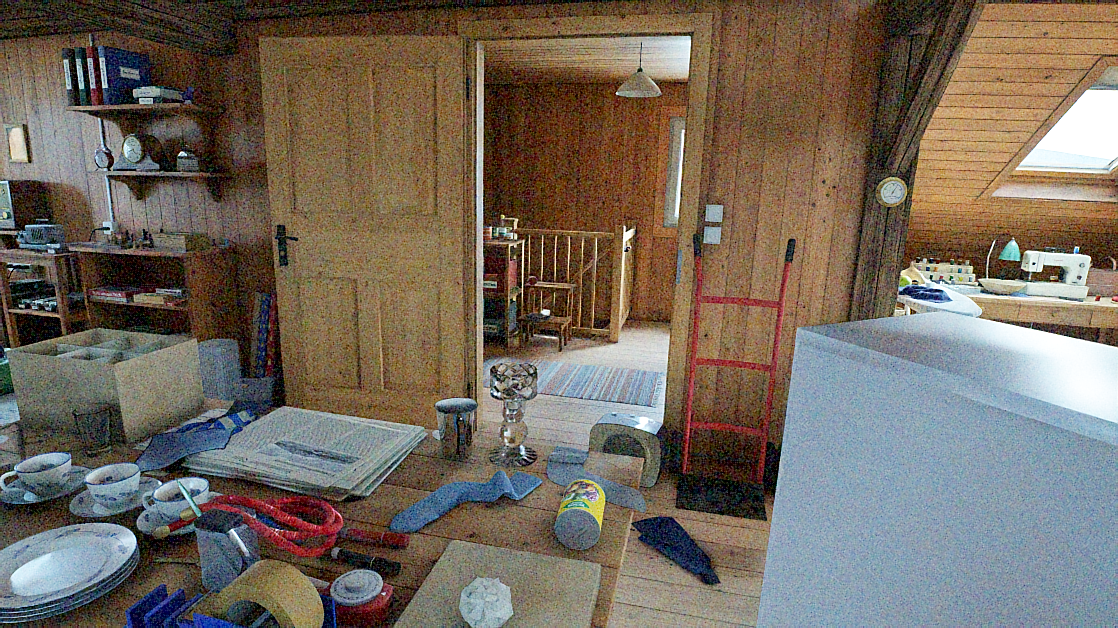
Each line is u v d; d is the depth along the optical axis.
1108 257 3.734
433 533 0.993
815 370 1.467
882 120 2.379
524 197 5.980
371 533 0.956
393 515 1.042
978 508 1.127
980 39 2.586
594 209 5.836
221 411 1.465
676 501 2.548
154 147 3.179
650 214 5.716
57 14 2.287
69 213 3.573
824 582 1.484
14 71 3.444
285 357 3.158
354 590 0.787
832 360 1.419
